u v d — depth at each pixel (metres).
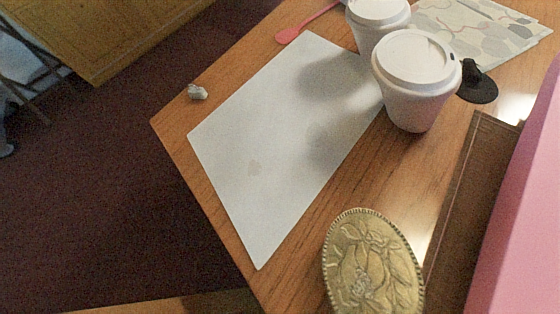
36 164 1.339
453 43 0.399
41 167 1.315
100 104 1.572
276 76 0.453
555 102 0.209
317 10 0.572
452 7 0.459
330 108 0.377
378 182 0.291
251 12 1.924
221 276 0.795
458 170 0.277
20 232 1.077
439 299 0.213
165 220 0.963
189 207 0.976
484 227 0.238
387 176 0.293
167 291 0.802
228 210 0.308
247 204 0.308
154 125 0.441
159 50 1.857
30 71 1.773
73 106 1.626
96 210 1.063
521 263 0.149
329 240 0.239
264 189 0.316
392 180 0.288
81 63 1.592
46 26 1.425
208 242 0.873
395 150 0.311
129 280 0.849
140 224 0.975
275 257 0.264
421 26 0.442
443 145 0.302
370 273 0.214
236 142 0.375
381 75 0.273
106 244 0.952
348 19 0.361
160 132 0.426
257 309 0.428
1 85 1.684
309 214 0.284
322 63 0.448
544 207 0.165
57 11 1.449
